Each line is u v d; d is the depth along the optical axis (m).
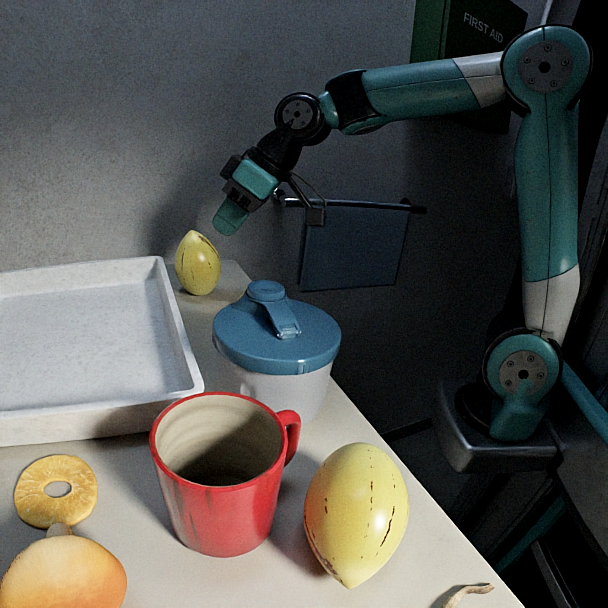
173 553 0.213
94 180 0.662
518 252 1.363
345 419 0.363
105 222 0.713
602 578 0.402
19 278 0.499
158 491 0.260
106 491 0.248
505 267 1.364
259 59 0.677
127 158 0.672
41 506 0.213
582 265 0.444
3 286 0.489
